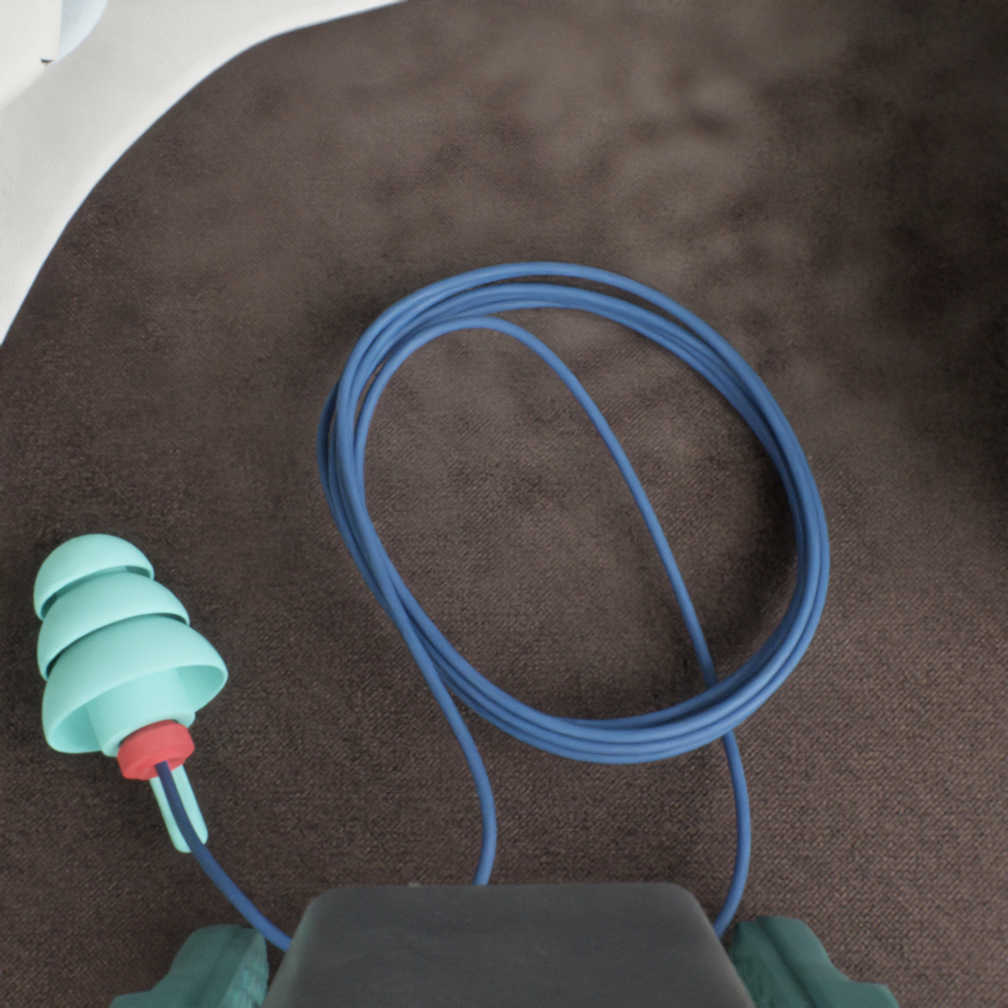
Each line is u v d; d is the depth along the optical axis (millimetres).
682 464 264
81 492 272
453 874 244
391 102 294
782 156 283
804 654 252
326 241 285
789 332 271
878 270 274
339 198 288
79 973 244
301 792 251
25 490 273
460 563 262
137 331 282
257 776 252
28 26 187
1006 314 269
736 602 256
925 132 282
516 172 286
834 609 254
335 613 261
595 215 282
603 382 271
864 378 267
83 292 285
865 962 235
